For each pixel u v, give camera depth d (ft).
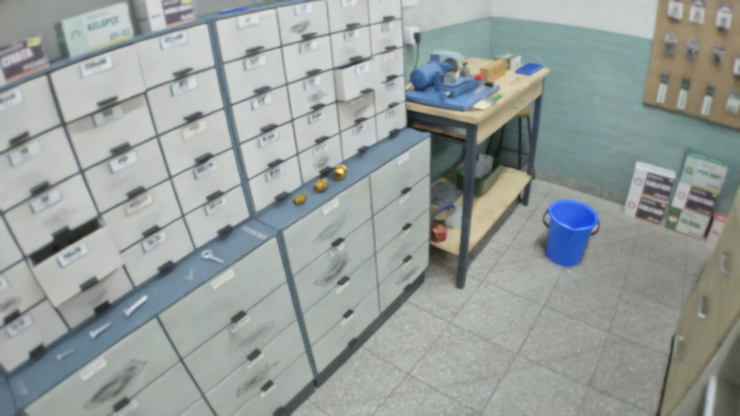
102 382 2.481
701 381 3.027
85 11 2.544
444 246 6.192
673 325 5.167
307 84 3.778
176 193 3.053
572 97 7.742
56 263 2.200
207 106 3.022
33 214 2.149
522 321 5.692
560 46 7.397
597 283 6.157
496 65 6.014
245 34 3.071
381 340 5.644
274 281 3.696
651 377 4.517
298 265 3.901
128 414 2.720
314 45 3.683
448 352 5.367
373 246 4.880
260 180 3.697
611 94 7.160
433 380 5.005
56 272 2.212
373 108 4.695
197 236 3.310
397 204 5.030
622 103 7.089
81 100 2.173
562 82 7.735
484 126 5.149
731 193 6.224
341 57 4.023
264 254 3.497
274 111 3.577
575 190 8.640
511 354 5.218
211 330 3.236
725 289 3.152
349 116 4.408
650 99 6.606
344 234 4.346
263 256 3.494
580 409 4.353
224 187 3.395
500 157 9.586
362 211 4.483
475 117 4.748
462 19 7.114
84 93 2.175
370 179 4.428
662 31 5.878
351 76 4.066
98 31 2.297
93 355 2.394
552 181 8.935
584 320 5.546
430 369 5.157
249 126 3.411
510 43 8.066
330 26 3.766
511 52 8.153
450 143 8.150
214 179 3.288
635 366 4.717
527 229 7.577
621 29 6.435
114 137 2.491
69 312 2.509
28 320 2.242
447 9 6.611
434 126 5.430
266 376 3.990
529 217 7.917
